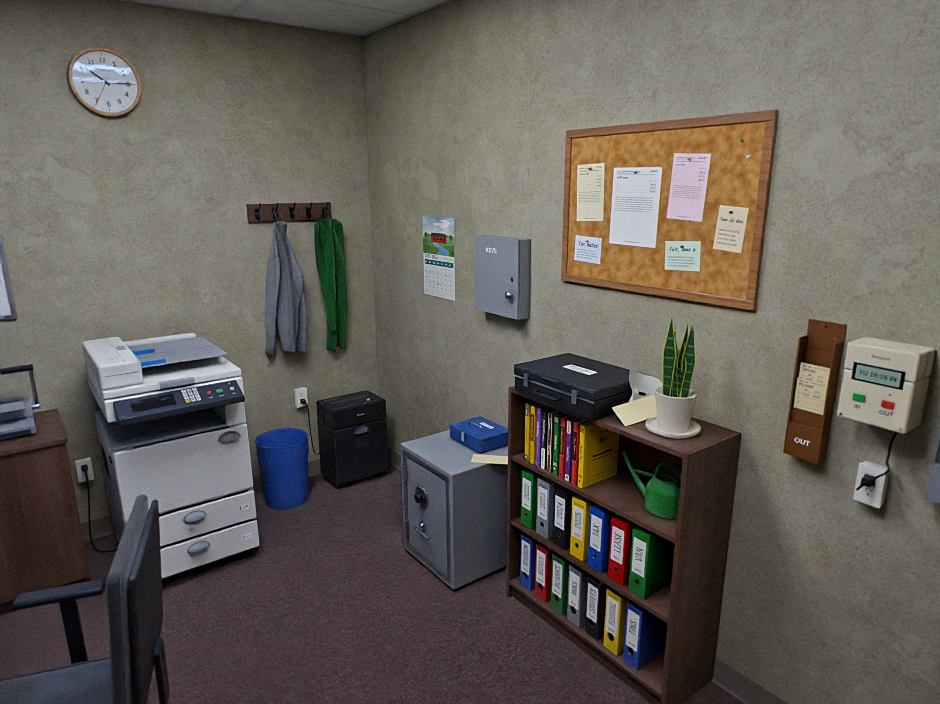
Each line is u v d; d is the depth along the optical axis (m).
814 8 1.730
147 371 2.870
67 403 3.159
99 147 3.017
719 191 2.027
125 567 1.452
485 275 2.977
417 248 3.562
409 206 3.559
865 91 1.664
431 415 3.733
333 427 3.735
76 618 1.864
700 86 2.035
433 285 3.486
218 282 3.475
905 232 1.642
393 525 3.468
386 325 4.004
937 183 1.570
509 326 3.014
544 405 2.562
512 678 2.384
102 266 3.127
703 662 2.296
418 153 3.401
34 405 2.892
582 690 2.326
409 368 3.855
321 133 3.648
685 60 2.062
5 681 1.776
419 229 3.514
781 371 1.970
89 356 2.788
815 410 1.861
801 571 2.023
